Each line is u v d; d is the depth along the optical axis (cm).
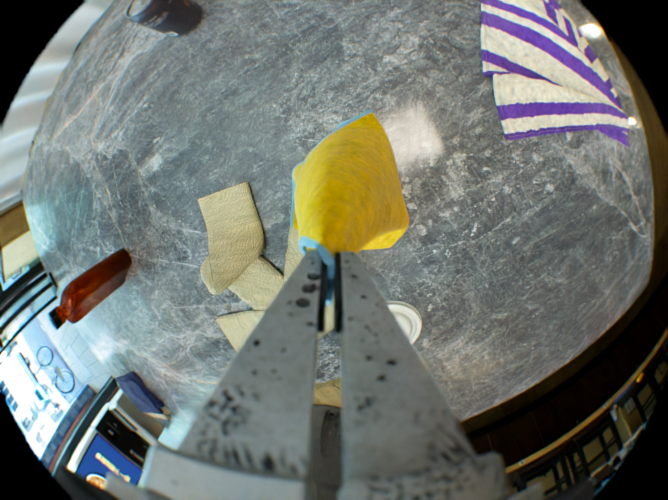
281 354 5.4
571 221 28.8
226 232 33.8
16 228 54.9
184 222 35.4
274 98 27.8
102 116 28.6
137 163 32.1
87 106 27.4
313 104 27.8
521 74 21.7
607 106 17.4
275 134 29.6
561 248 30.8
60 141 30.3
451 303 36.4
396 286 36.1
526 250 31.8
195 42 24.2
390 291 36.5
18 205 56.1
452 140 27.7
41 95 20.0
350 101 27.3
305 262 8.9
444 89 25.2
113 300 44.9
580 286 32.7
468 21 20.1
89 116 28.4
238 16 22.6
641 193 22.1
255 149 30.5
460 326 37.9
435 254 33.7
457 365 41.3
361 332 6.2
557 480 63.1
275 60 25.6
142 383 56.9
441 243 33.0
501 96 23.6
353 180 14.4
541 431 124.5
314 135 29.3
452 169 29.1
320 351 42.2
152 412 59.9
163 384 54.9
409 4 20.4
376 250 34.3
